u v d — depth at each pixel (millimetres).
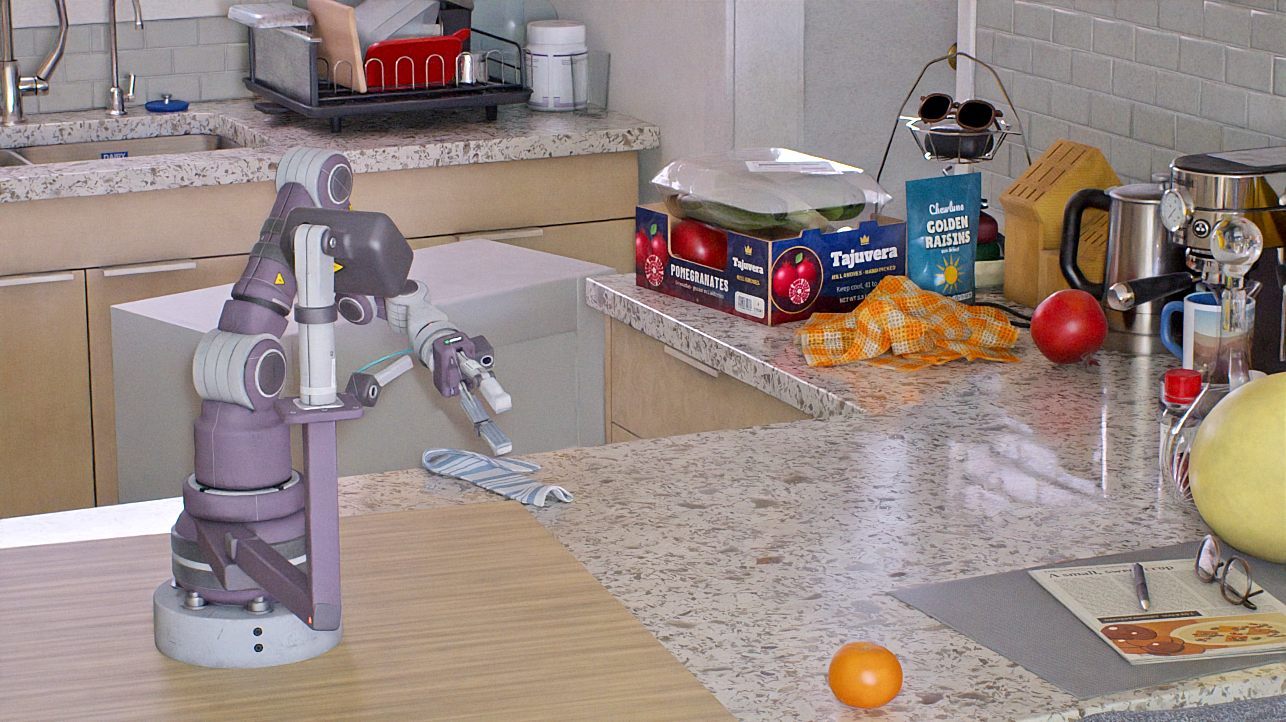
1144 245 3911
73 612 2917
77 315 5287
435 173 5505
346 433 4822
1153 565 3065
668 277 4273
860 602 2975
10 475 5298
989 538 3174
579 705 2668
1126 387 3774
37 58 5776
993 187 4581
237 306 2769
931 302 4003
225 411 2760
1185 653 2809
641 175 5736
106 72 5835
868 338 3900
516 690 2705
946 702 2706
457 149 5481
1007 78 4514
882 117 6565
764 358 3924
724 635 2882
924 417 3641
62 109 5816
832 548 3143
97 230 5270
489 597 2955
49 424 5308
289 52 5623
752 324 4107
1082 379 3813
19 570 3043
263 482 2771
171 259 5335
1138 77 4207
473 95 5630
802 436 3561
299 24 5663
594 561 3104
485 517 3211
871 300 4118
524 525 3183
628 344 4353
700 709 2657
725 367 4007
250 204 5373
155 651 2808
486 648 2813
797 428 3595
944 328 3908
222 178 5312
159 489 4878
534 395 5082
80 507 5363
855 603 2972
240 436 2755
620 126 5635
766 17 5341
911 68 6568
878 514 3259
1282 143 3928
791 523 3228
